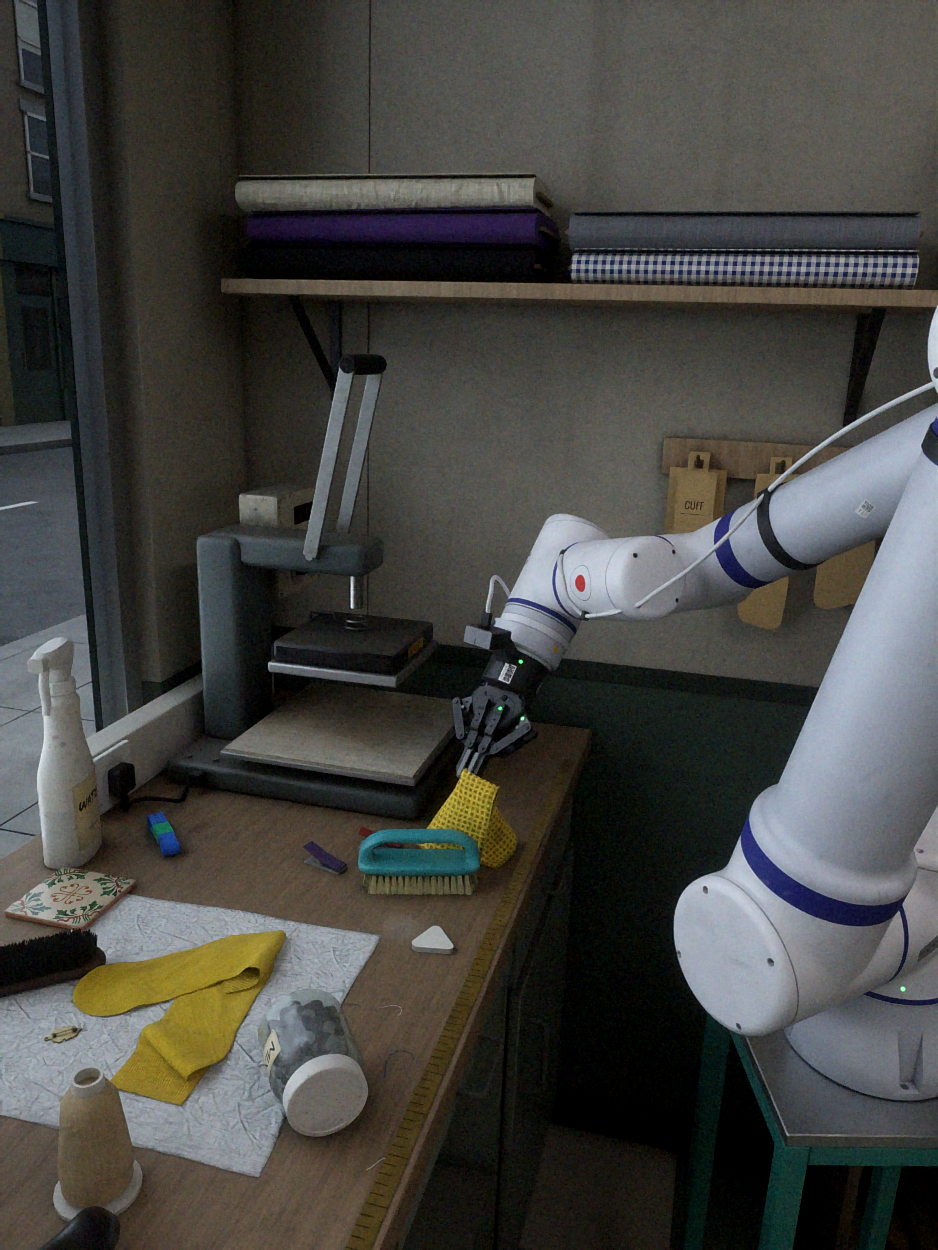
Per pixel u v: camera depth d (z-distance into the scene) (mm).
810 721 852
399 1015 955
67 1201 721
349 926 1099
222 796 1404
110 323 1401
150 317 1436
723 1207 1801
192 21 1456
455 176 1393
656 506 1594
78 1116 702
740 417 1522
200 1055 877
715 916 937
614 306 1486
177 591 1589
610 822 1770
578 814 1783
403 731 1470
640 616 1090
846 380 1466
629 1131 1939
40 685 1127
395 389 1660
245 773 1400
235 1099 840
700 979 967
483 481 1662
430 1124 822
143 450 1464
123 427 1458
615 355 1547
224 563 1421
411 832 1159
